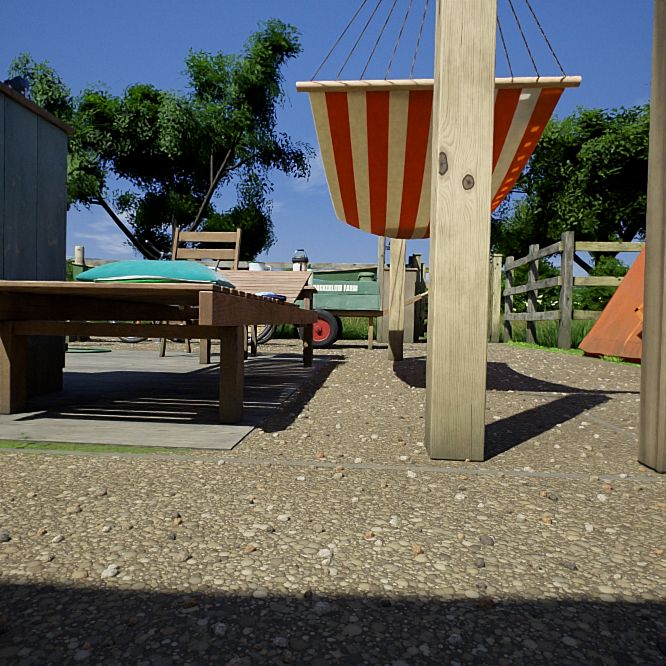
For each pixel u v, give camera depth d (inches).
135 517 24.56
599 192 668.81
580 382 87.69
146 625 15.99
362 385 77.20
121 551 20.98
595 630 16.24
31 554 20.54
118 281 39.10
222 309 40.76
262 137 736.40
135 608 16.90
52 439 38.80
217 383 74.45
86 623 16.02
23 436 39.55
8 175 54.03
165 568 19.64
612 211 659.87
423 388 75.24
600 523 25.08
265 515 25.17
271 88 690.02
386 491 29.13
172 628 15.86
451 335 35.71
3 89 52.38
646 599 18.16
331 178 70.31
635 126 639.81
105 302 65.60
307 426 46.49
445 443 35.91
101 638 15.29
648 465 34.95
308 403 59.09
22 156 56.10
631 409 60.15
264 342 193.35
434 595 18.12
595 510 26.84
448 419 35.85
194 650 14.83
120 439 39.27
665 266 33.56
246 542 22.08
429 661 14.58
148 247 859.46
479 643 15.45
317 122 60.89
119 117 757.40
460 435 35.81
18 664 14.08
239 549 21.40
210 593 17.93
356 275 249.38
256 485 29.68
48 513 24.82
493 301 265.94
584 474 33.32
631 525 24.91
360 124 59.83
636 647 15.42
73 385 68.92
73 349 141.61
